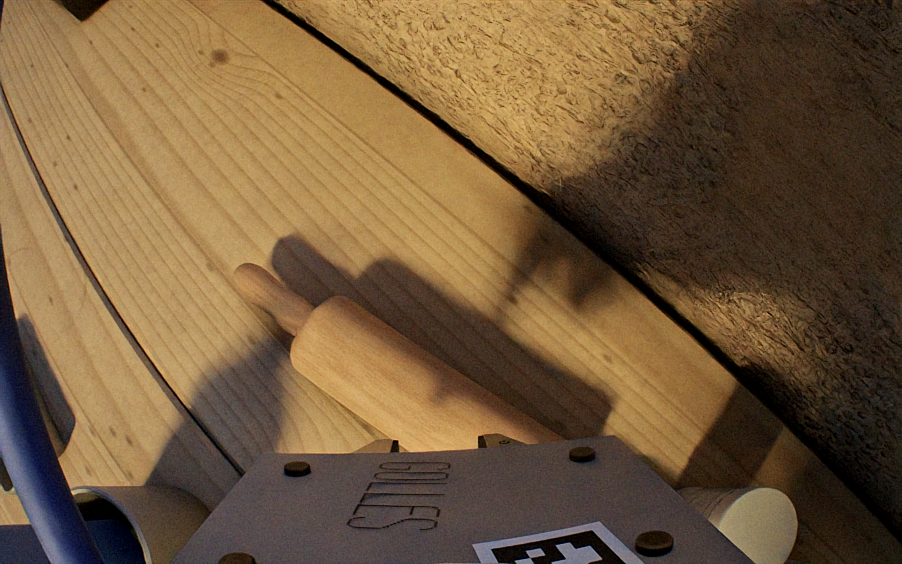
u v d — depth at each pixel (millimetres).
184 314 274
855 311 185
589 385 265
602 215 276
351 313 238
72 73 337
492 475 111
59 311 272
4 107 329
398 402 221
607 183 254
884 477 221
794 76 143
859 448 227
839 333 199
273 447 252
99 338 267
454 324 275
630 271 296
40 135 317
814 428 253
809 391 235
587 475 106
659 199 239
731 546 68
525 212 295
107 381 259
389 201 297
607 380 266
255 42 338
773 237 203
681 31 172
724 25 154
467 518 90
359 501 98
